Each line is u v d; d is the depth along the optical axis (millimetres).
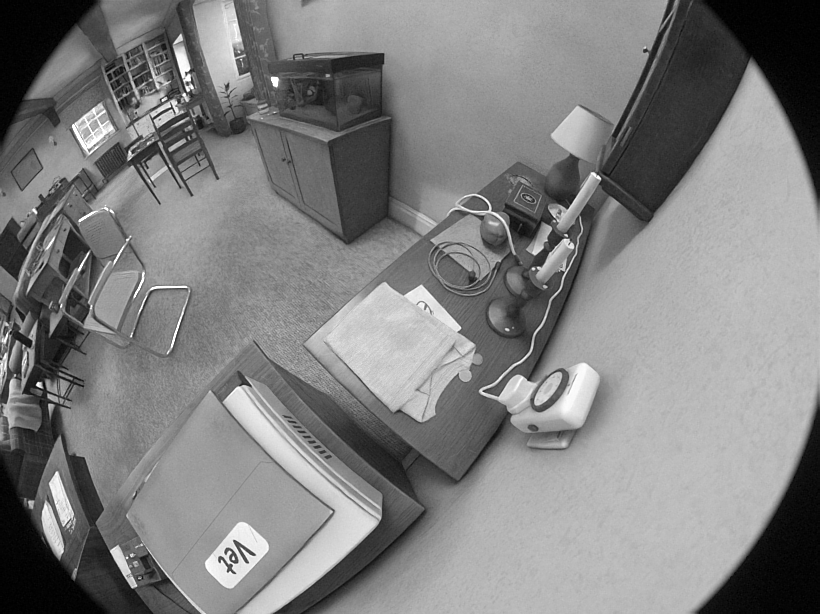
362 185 1338
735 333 66
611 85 409
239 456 238
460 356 443
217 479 216
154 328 1213
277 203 1823
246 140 2562
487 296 516
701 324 108
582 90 496
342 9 673
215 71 1892
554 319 497
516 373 435
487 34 531
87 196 2273
